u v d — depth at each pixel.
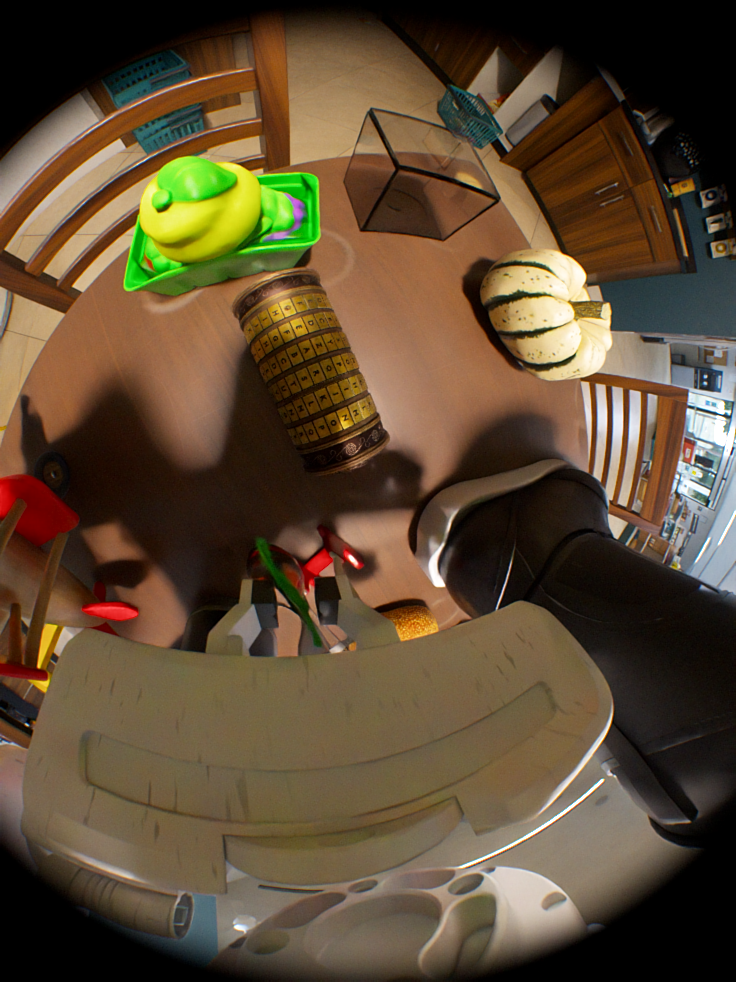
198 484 0.156
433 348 0.158
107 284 0.064
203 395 0.135
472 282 0.138
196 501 0.160
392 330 0.148
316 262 0.115
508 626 0.073
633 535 2.372
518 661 0.058
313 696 0.051
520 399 0.191
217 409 0.142
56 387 0.078
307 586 0.176
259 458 0.162
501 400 0.187
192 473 0.152
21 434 0.069
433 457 0.192
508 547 0.129
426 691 0.053
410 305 0.142
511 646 0.065
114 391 0.109
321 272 0.119
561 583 0.093
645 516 0.334
